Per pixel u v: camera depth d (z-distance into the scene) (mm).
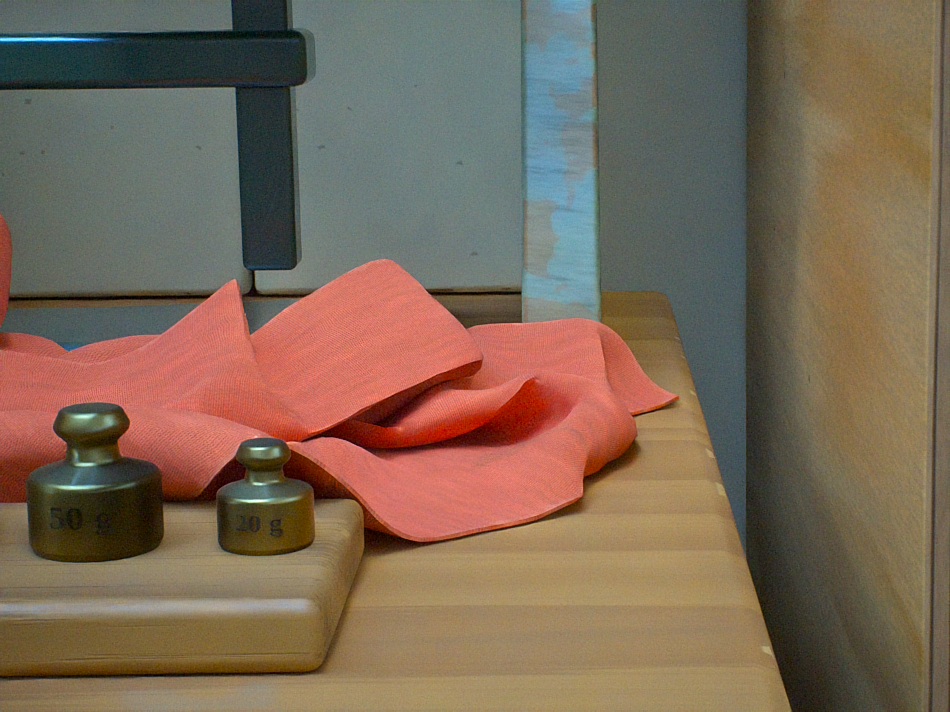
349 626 346
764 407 641
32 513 346
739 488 732
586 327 519
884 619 395
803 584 537
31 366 466
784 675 591
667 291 721
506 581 370
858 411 427
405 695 312
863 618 424
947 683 353
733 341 723
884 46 386
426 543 395
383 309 476
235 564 340
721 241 717
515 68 683
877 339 398
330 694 313
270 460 345
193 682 320
